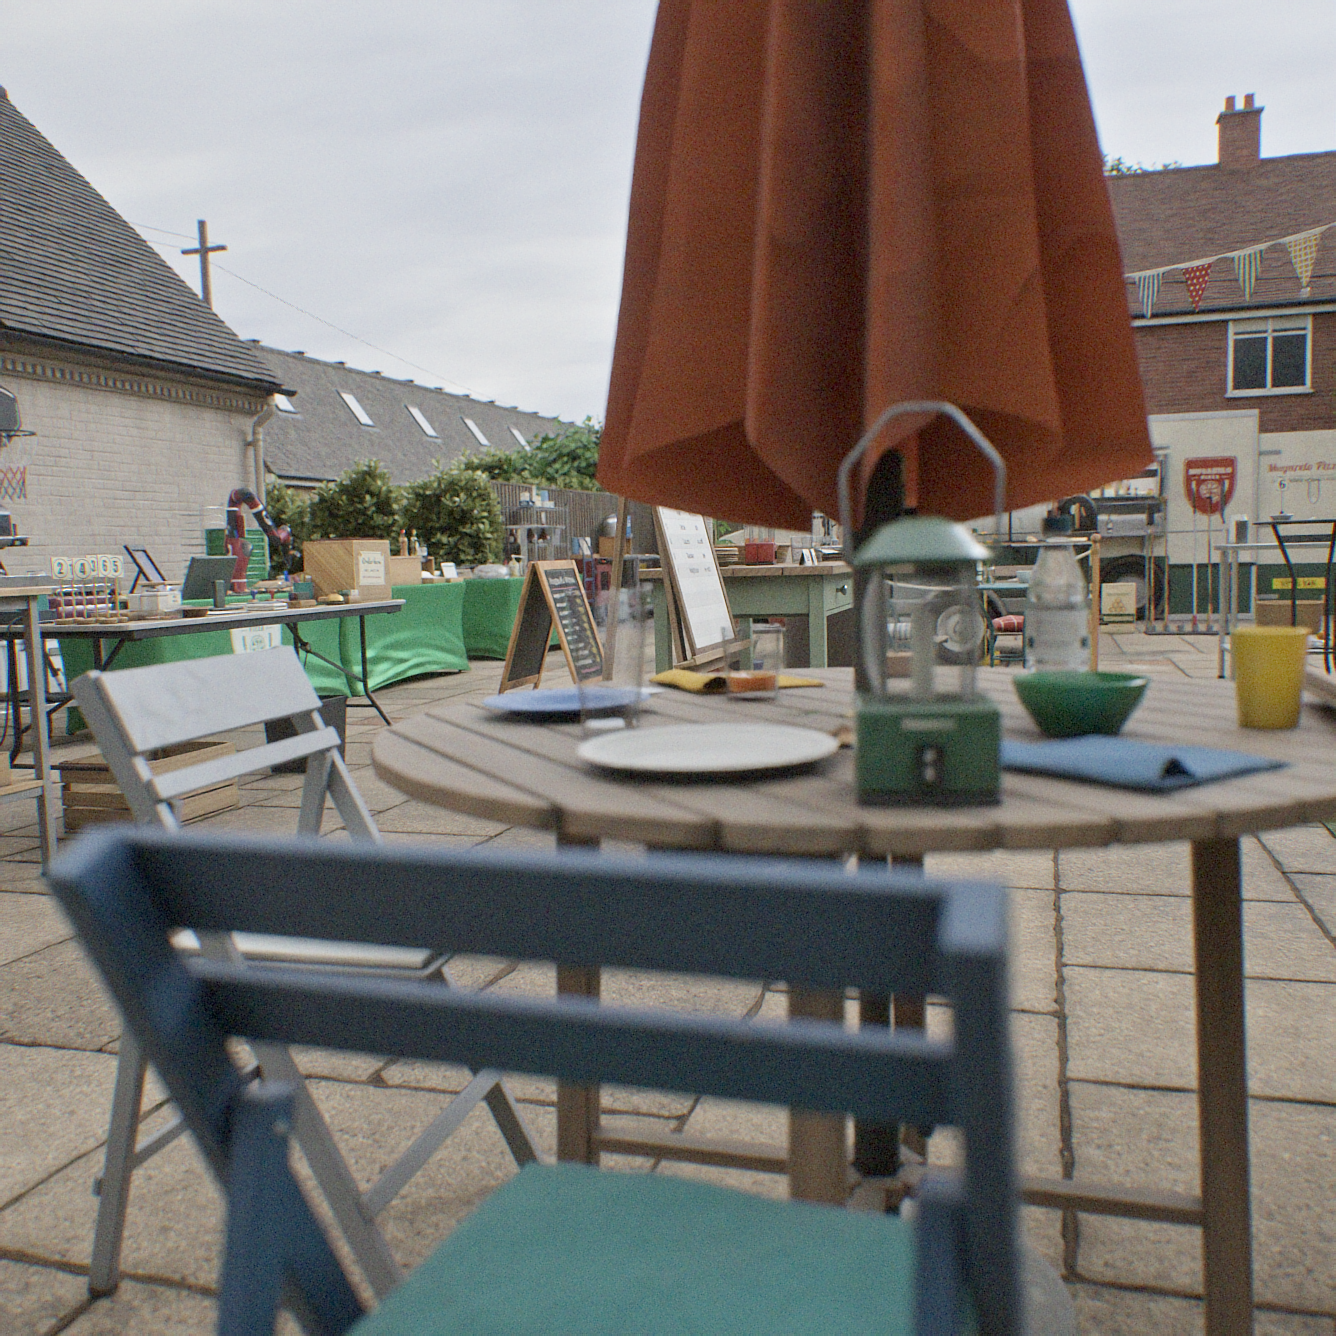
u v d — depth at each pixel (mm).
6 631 4019
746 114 1195
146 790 1429
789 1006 1021
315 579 5335
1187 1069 2121
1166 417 13593
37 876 3693
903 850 820
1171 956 2696
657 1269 684
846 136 1228
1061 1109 1994
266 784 5132
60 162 11988
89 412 9657
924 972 469
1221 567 7910
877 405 1039
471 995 568
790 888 465
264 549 10123
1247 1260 1279
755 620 16181
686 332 1202
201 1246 1657
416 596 9218
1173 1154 1830
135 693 1469
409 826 4241
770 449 1106
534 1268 692
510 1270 692
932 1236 511
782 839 836
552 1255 705
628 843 3898
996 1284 504
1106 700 1120
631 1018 538
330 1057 2278
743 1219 746
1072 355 1178
